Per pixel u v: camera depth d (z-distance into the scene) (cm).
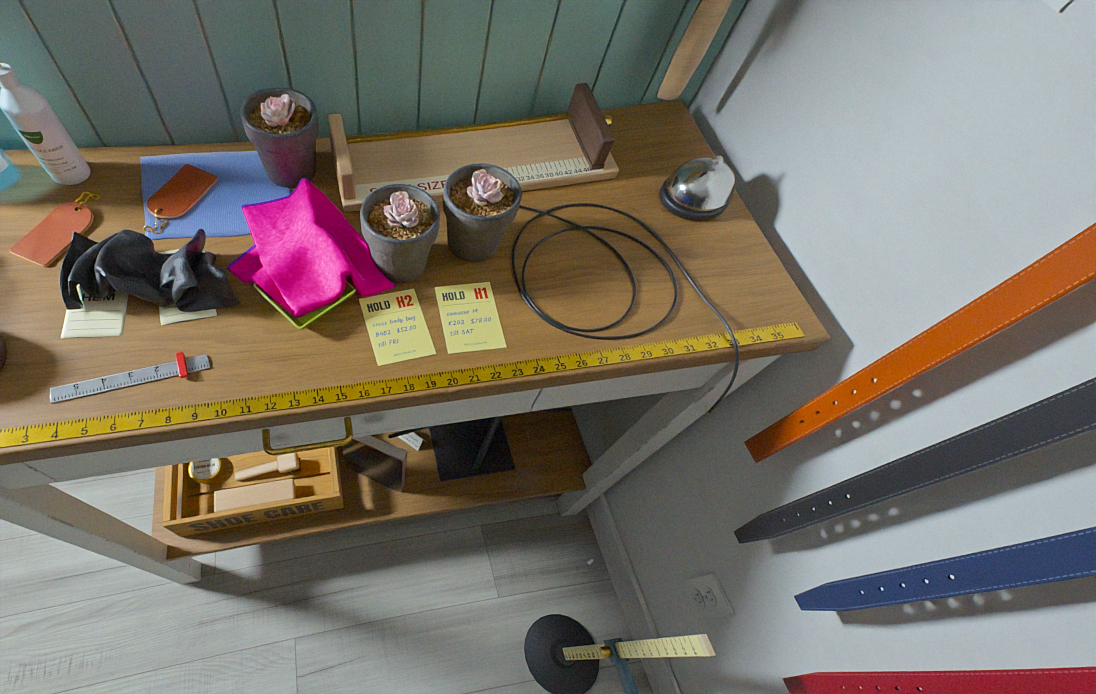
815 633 77.1
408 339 61.4
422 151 74.0
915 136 56.1
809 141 67.0
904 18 56.0
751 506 84.2
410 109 76.6
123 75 67.3
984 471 54.4
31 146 65.2
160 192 69.5
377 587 130.4
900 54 56.7
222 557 132.5
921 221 56.4
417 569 132.6
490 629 127.1
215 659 122.6
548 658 123.2
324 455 121.3
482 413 71.8
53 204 68.4
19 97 61.2
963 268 53.6
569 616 129.3
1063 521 49.5
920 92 55.3
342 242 66.4
